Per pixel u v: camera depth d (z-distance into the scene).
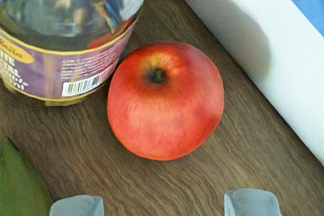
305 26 0.245
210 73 0.249
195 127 0.246
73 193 0.272
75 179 0.275
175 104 0.238
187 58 0.247
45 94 0.253
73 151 0.280
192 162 0.297
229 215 0.121
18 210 0.234
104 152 0.284
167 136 0.243
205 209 0.289
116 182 0.280
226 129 0.310
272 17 0.263
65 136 0.281
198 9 0.323
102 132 0.288
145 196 0.282
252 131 0.315
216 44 0.330
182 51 0.250
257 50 0.295
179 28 0.327
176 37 0.324
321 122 0.286
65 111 0.287
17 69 0.232
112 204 0.275
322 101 0.272
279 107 0.315
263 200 0.117
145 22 0.321
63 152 0.278
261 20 0.272
